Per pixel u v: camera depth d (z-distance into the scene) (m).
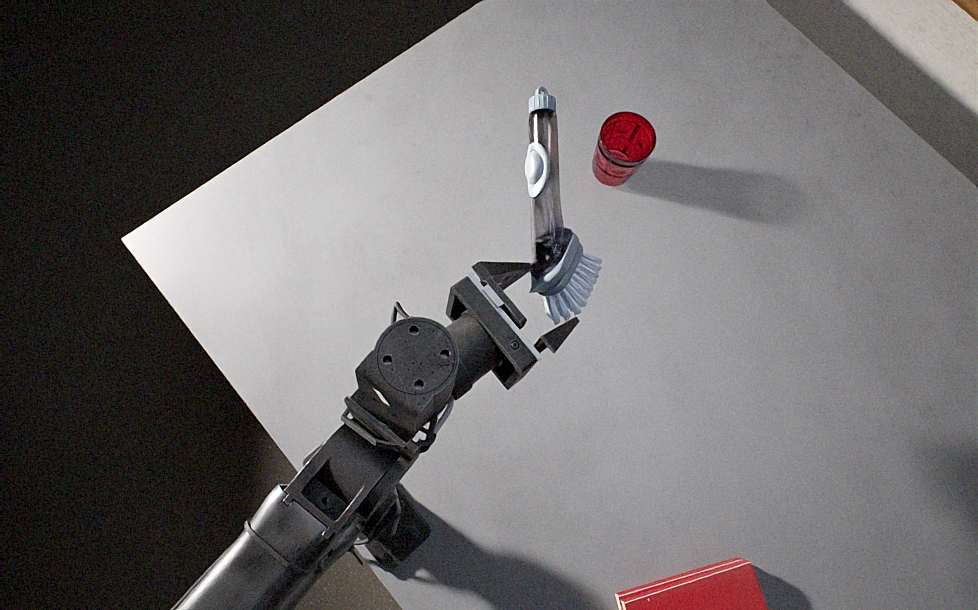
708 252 0.822
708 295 0.803
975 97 1.092
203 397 1.556
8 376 1.536
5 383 1.530
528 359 0.447
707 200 0.846
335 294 0.766
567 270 0.536
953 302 0.827
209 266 0.765
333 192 0.808
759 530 0.718
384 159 0.828
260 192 0.800
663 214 0.835
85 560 1.425
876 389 0.782
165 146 1.758
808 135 0.891
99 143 1.746
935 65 1.112
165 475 1.494
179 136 1.771
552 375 0.756
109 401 1.536
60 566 1.418
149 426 1.525
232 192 0.797
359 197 0.809
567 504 0.711
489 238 0.805
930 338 0.809
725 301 0.803
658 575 0.695
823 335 0.799
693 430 0.748
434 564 0.681
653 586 0.676
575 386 0.754
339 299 0.765
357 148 0.830
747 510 0.724
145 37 1.863
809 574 0.707
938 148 1.214
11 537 1.428
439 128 0.849
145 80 1.818
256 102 1.823
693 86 0.902
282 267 0.772
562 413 0.742
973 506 0.746
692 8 0.947
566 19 0.922
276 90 1.841
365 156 0.828
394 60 0.877
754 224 0.840
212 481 1.498
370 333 0.755
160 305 1.619
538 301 0.783
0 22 1.841
